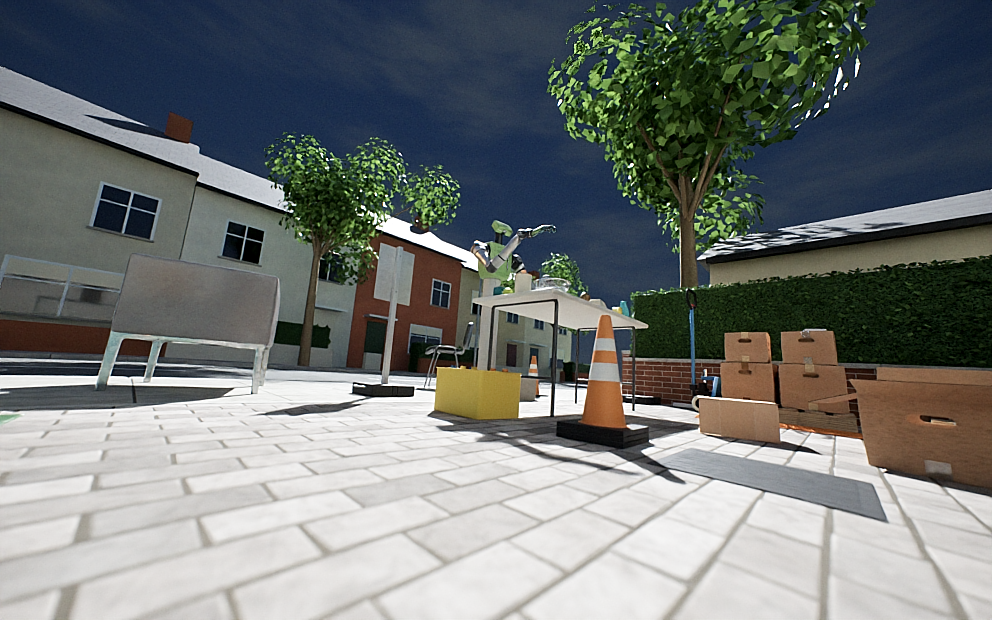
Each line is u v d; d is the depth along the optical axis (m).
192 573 0.379
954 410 1.178
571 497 0.695
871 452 1.298
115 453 0.779
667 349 4.427
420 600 0.353
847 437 2.144
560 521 0.572
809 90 4.952
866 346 3.251
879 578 0.489
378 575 0.392
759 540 0.564
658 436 1.588
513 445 1.169
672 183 5.544
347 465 0.799
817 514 0.716
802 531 0.616
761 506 0.724
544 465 0.932
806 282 3.602
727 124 5.319
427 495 0.653
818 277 3.553
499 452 1.054
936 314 3.027
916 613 0.419
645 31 5.175
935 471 1.190
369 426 1.310
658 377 4.298
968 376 1.403
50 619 0.318
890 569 0.518
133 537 0.445
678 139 4.784
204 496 0.573
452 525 0.532
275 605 0.337
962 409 1.167
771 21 4.679
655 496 0.739
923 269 3.095
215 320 2.022
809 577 0.469
